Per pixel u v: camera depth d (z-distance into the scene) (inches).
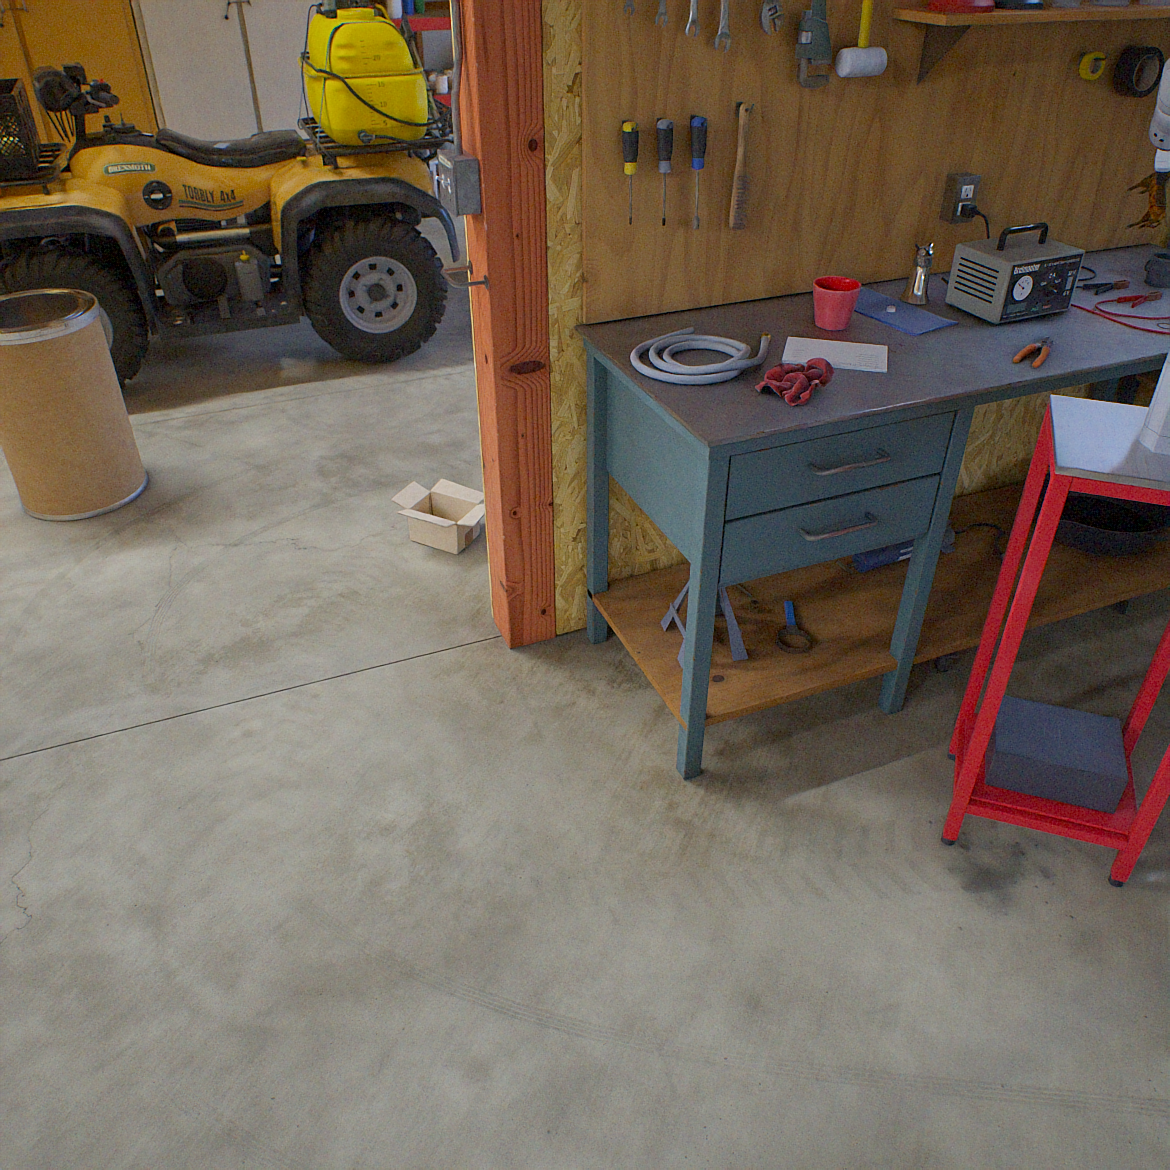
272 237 170.92
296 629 109.90
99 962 75.21
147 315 153.34
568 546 102.31
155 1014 71.68
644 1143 64.16
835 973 74.41
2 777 91.25
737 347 82.79
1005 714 83.58
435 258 164.85
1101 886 80.83
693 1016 71.57
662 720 97.58
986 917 78.44
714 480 72.97
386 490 135.79
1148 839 84.86
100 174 152.96
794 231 91.63
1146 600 114.04
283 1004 72.38
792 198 89.70
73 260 147.44
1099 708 98.76
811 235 92.57
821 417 72.88
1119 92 95.92
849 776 91.24
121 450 130.28
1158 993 72.77
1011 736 81.37
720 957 75.60
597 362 88.87
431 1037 70.27
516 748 94.40
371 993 73.13
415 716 98.13
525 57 75.25
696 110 81.80
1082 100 96.19
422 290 166.95
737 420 72.47
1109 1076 67.59
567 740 95.29
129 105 226.79
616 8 75.05
